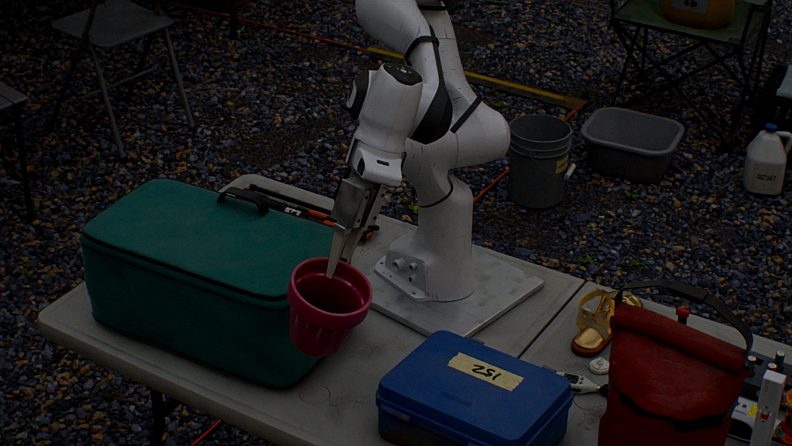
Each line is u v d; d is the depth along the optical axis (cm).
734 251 423.9
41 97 525.0
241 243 241.8
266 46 574.5
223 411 235.4
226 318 232.7
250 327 231.2
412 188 460.7
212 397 236.3
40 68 550.5
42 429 339.8
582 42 582.7
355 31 590.9
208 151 483.6
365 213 212.5
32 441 335.3
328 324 207.0
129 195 257.3
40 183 460.0
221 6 607.4
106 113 512.1
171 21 476.8
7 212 441.6
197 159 477.8
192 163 473.7
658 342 192.7
